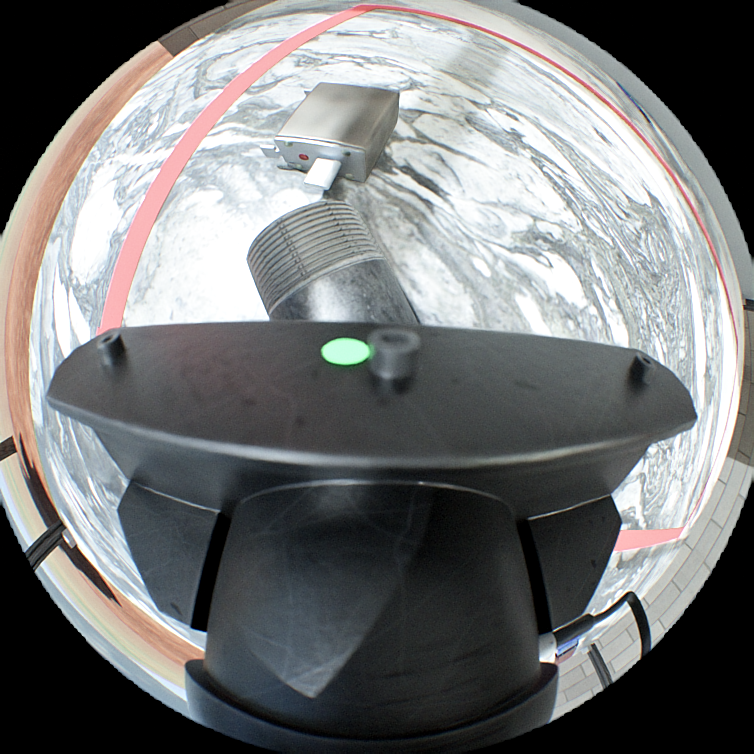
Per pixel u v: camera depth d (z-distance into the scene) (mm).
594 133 101
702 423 139
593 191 112
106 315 125
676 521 166
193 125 105
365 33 88
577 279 123
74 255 116
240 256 122
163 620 192
